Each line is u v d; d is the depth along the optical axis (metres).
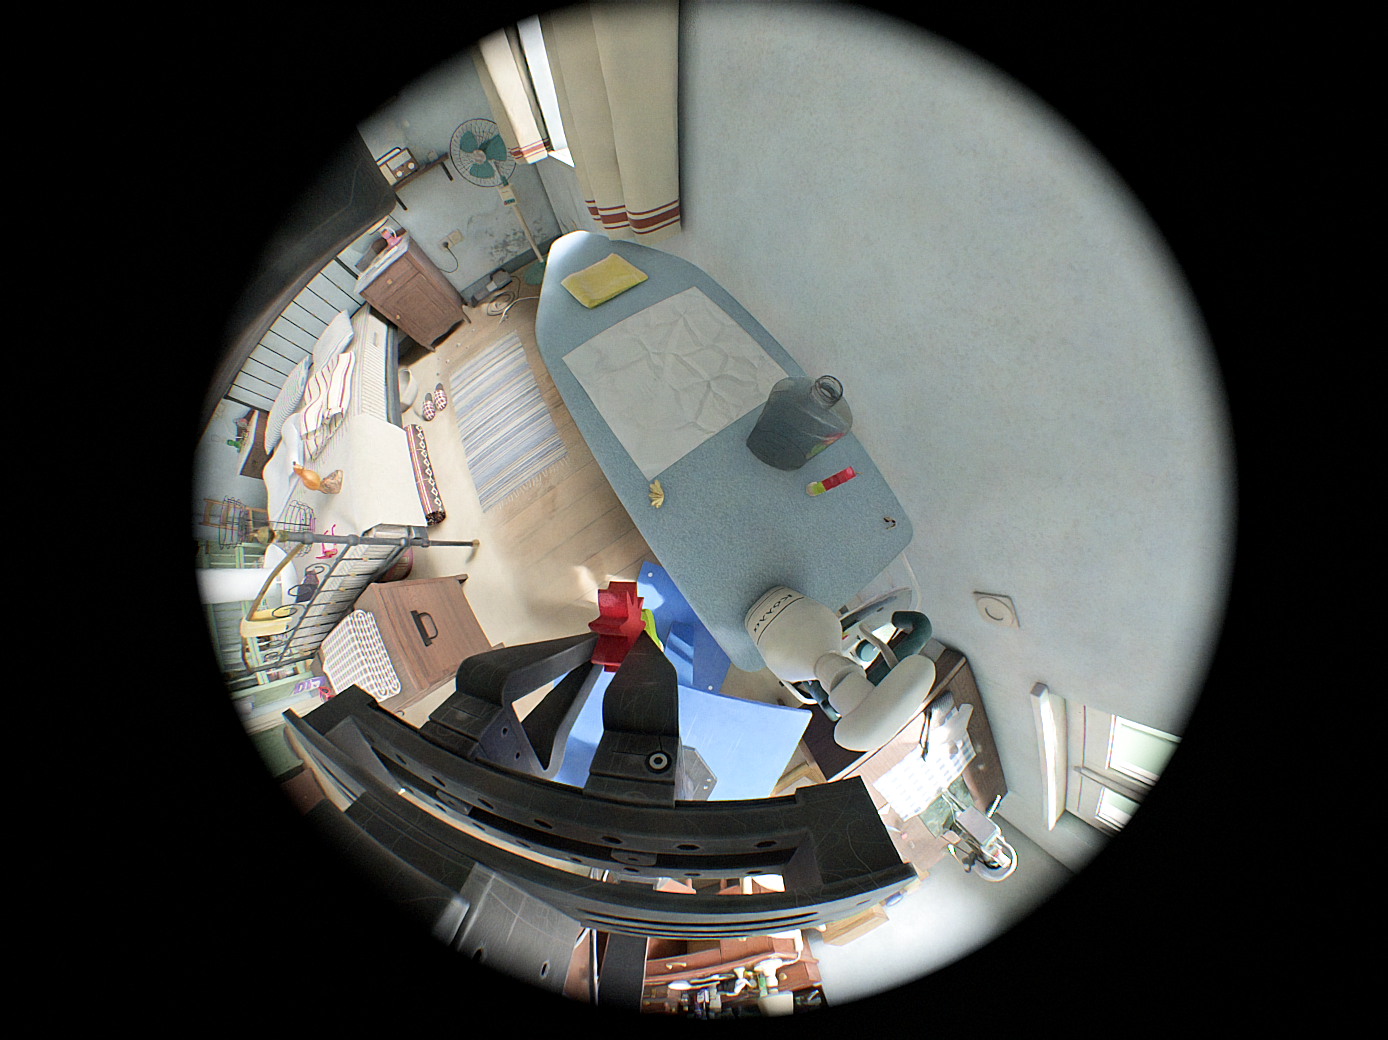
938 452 0.337
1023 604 0.280
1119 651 0.119
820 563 0.374
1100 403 0.107
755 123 0.174
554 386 1.286
